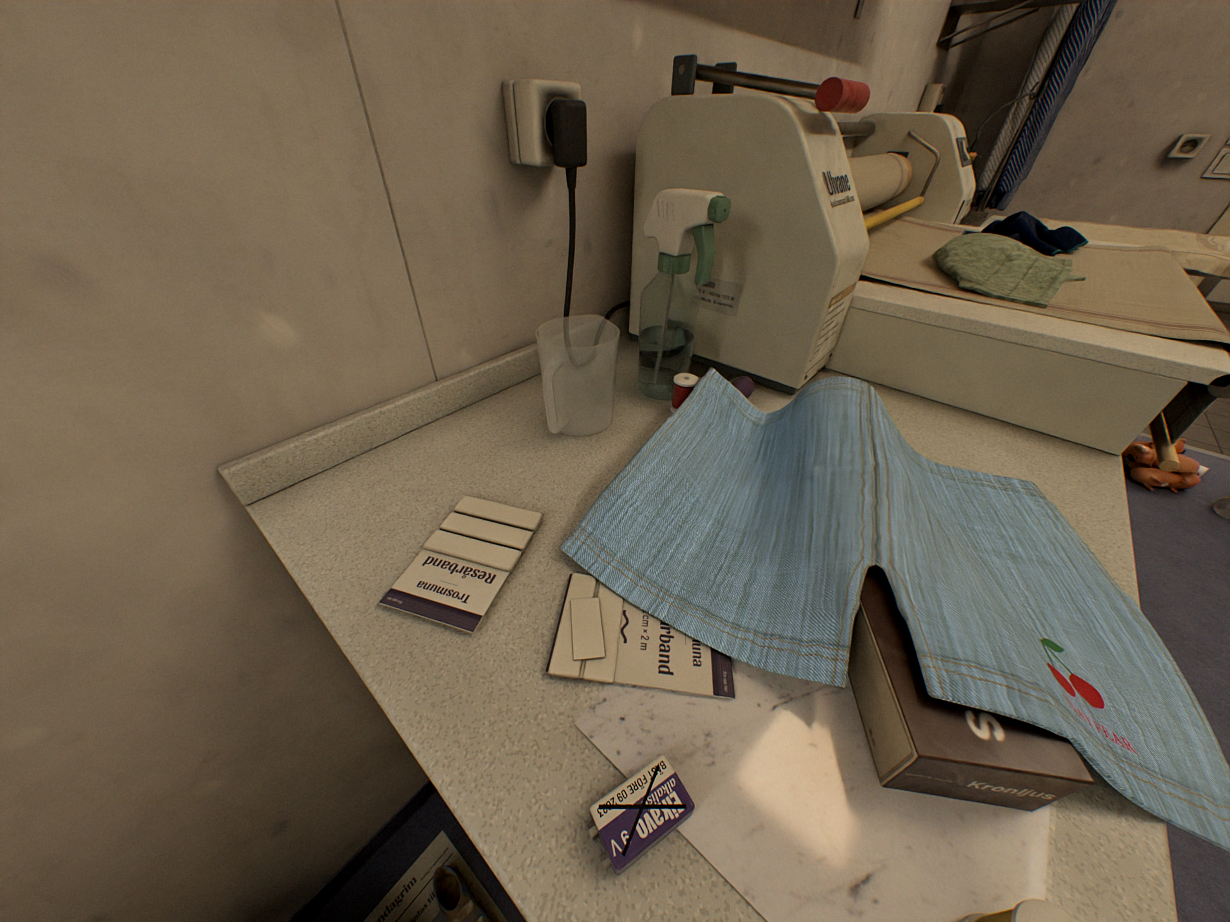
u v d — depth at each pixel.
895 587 0.258
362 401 0.437
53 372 0.278
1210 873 0.789
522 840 0.207
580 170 0.520
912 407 0.530
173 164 0.280
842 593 0.268
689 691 0.257
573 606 0.299
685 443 0.381
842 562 0.282
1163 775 0.228
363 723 0.634
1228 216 1.495
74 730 0.367
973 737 0.202
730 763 0.232
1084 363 0.440
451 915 0.693
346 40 0.317
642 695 0.259
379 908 0.741
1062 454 0.457
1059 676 0.254
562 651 0.274
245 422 0.369
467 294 0.475
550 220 0.517
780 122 0.422
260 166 0.311
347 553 0.342
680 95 0.473
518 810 0.216
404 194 0.388
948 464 0.441
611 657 0.272
